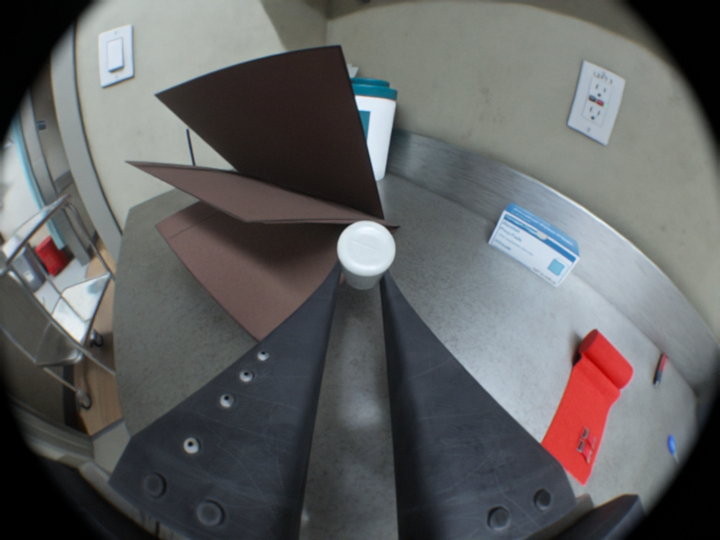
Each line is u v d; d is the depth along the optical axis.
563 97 0.175
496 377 0.141
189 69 0.246
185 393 0.109
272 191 0.208
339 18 0.331
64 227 0.843
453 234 0.289
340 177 0.223
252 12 0.235
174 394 0.105
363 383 0.136
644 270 0.154
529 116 0.231
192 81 0.118
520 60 0.188
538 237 0.225
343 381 0.136
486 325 0.179
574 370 0.139
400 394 0.053
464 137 0.330
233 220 0.267
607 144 0.158
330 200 0.304
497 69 0.222
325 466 0.094
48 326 0.332
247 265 0.207
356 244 0.081
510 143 0.277
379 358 0.151
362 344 0.159
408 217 0.310
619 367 0.108
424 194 0.385
